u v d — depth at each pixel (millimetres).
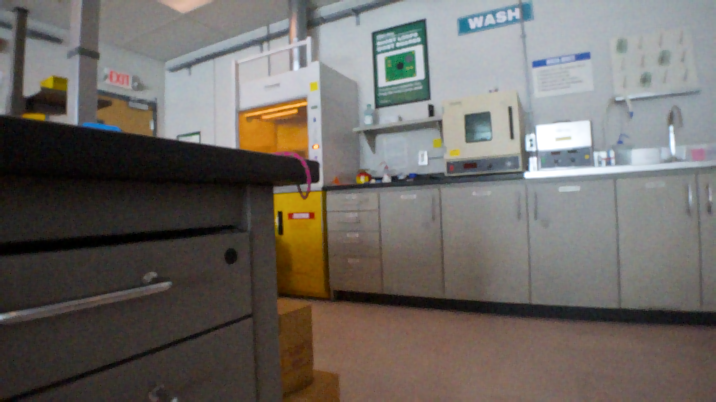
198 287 390
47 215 286
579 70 2668
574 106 2690
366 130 3234
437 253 2510
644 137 2475
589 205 2092
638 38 2478
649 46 2446
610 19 2576
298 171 481
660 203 1924
